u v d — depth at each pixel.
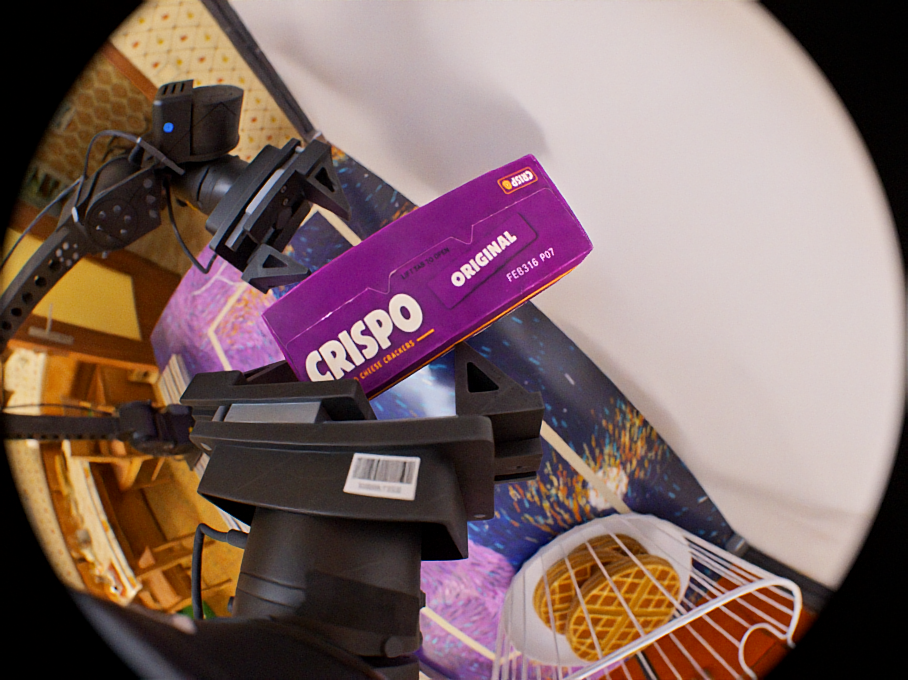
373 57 0.209
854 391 0.060
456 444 0.070
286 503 0.062
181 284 0.624
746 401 0.177
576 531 0.372
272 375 0.122
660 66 0.072
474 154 0.262
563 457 0.442
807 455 0.117
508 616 0.379
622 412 0.440
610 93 0.107
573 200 0.211
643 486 0.412
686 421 0.307
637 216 0.167
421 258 0.129
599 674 0.329
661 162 0.118
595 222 0.211
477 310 0.132
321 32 0.203
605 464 0.430
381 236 0.128
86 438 0.225
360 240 0.551
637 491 0.412
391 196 0.560
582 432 0.445
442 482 0.066
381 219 0.553
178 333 0.596
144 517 1.210
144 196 0.126
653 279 0.201
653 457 0.418
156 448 0.384
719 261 0.130
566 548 0.409
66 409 0.582
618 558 0.330
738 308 0.137
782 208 0.070
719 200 0.103
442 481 0.067
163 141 0.110
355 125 0.412
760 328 0.126
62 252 0.090
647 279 0.207
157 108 0.087
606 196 0.178
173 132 0.111
